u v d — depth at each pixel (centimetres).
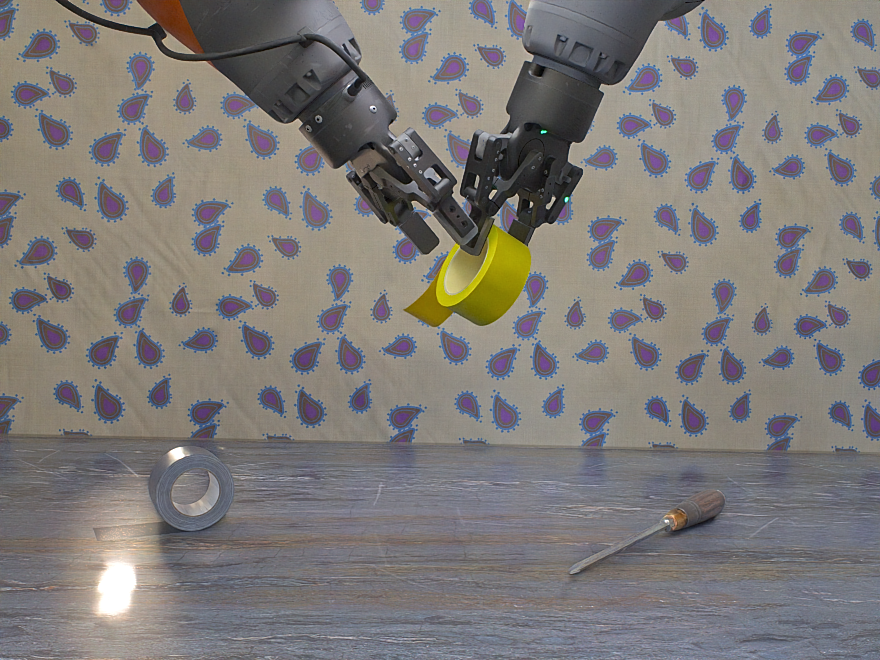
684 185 136.7
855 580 76.0
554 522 91.9
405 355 134.7
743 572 77.1
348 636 59.8
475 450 132.5
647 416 138.2
